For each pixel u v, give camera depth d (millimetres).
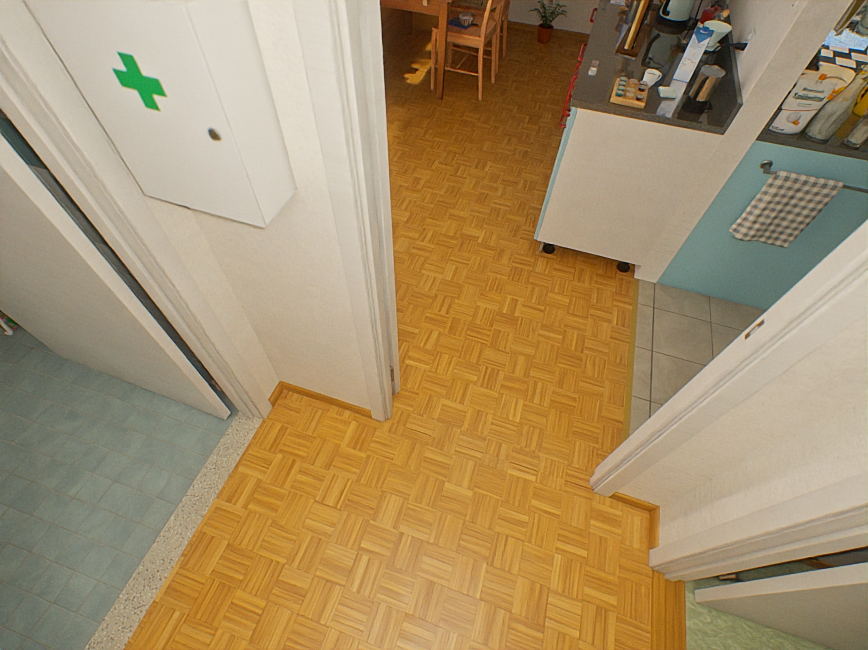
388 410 1907
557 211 2369
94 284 1232
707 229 2179
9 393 1996
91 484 1779
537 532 1731
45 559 1625
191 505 1745
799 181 1815
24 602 1548
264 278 1366
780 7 1653
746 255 2223
